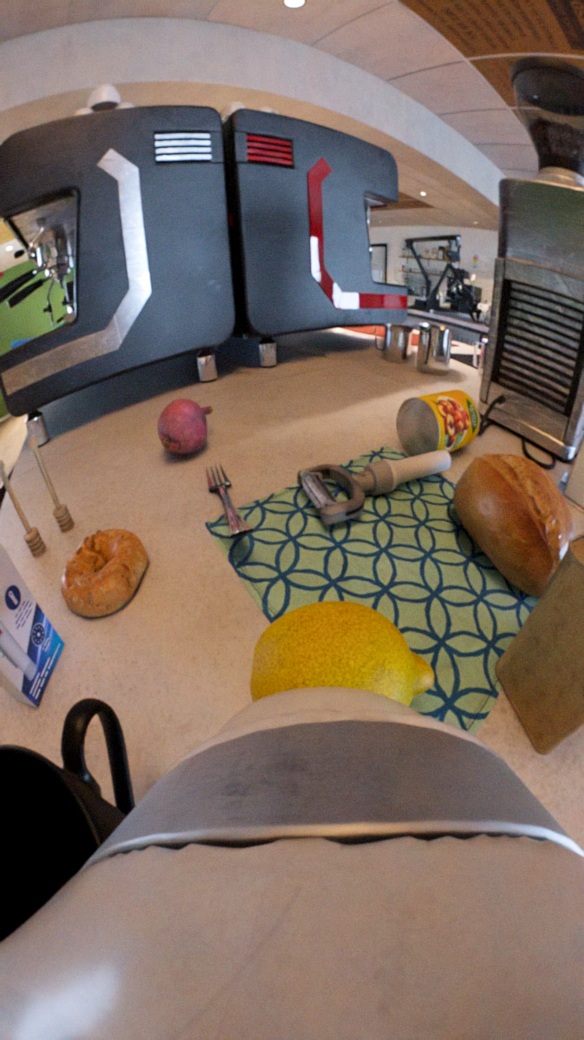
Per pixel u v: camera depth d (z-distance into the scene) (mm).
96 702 102
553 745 128
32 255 422
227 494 332
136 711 189
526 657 156
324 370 741
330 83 845
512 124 855
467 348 1087
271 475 390
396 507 330
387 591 251
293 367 773
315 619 153
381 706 72
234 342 1131
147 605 255
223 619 243
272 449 440
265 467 405
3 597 163
